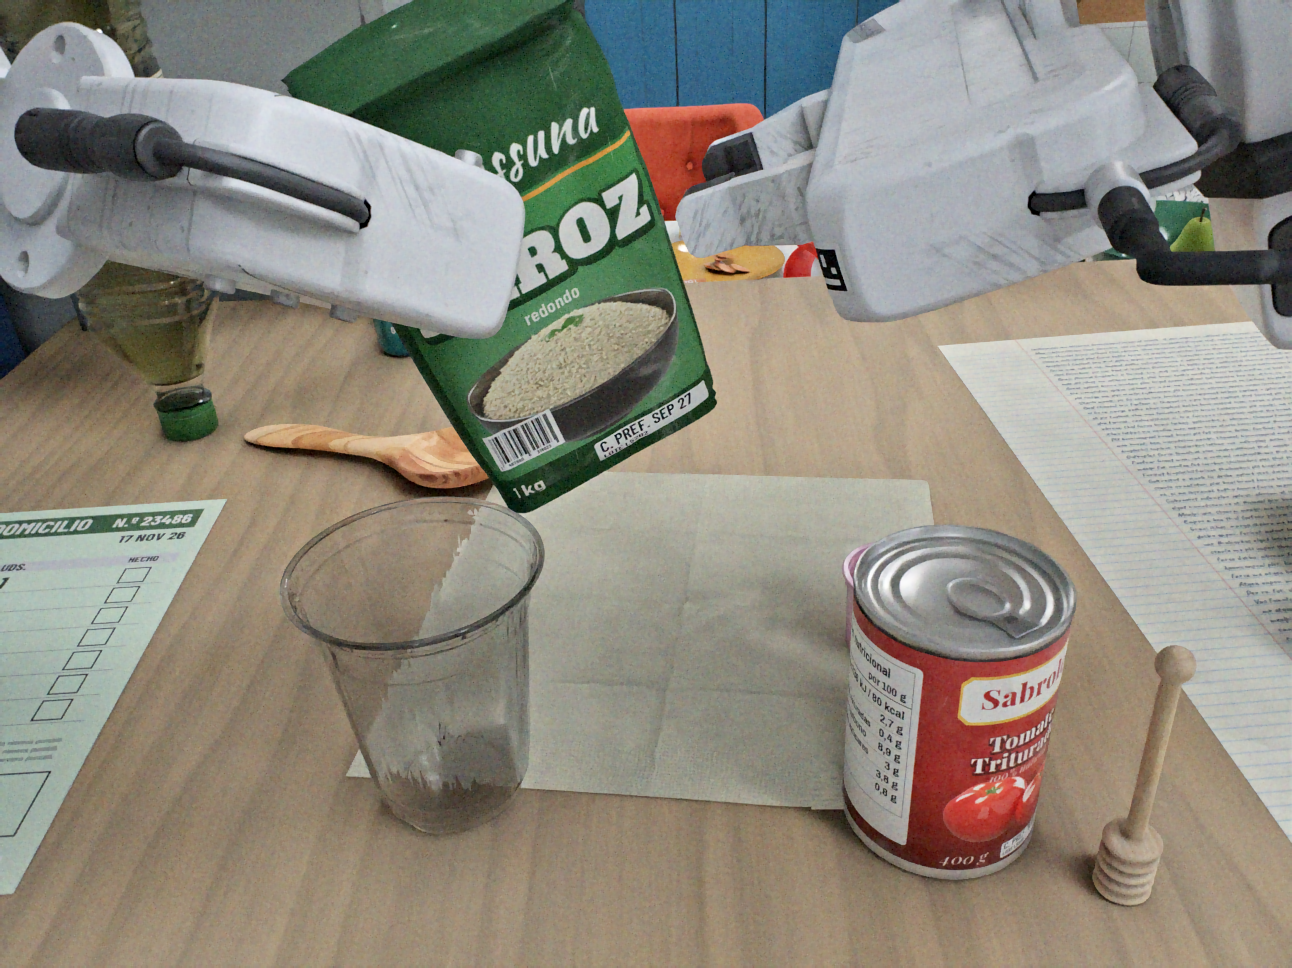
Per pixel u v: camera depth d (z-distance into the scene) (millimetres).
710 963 392
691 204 321
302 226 211
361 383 823
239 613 585
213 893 430
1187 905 402
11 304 1045
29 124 209
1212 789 448
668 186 2316
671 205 2328
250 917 420
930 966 387
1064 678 508
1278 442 676
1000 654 358
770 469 683
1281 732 472
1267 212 289
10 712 526
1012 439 698
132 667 550
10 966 407
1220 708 486
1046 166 236
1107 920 399
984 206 240
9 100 270
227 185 191
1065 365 783
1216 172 289
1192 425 700
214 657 555
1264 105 269
